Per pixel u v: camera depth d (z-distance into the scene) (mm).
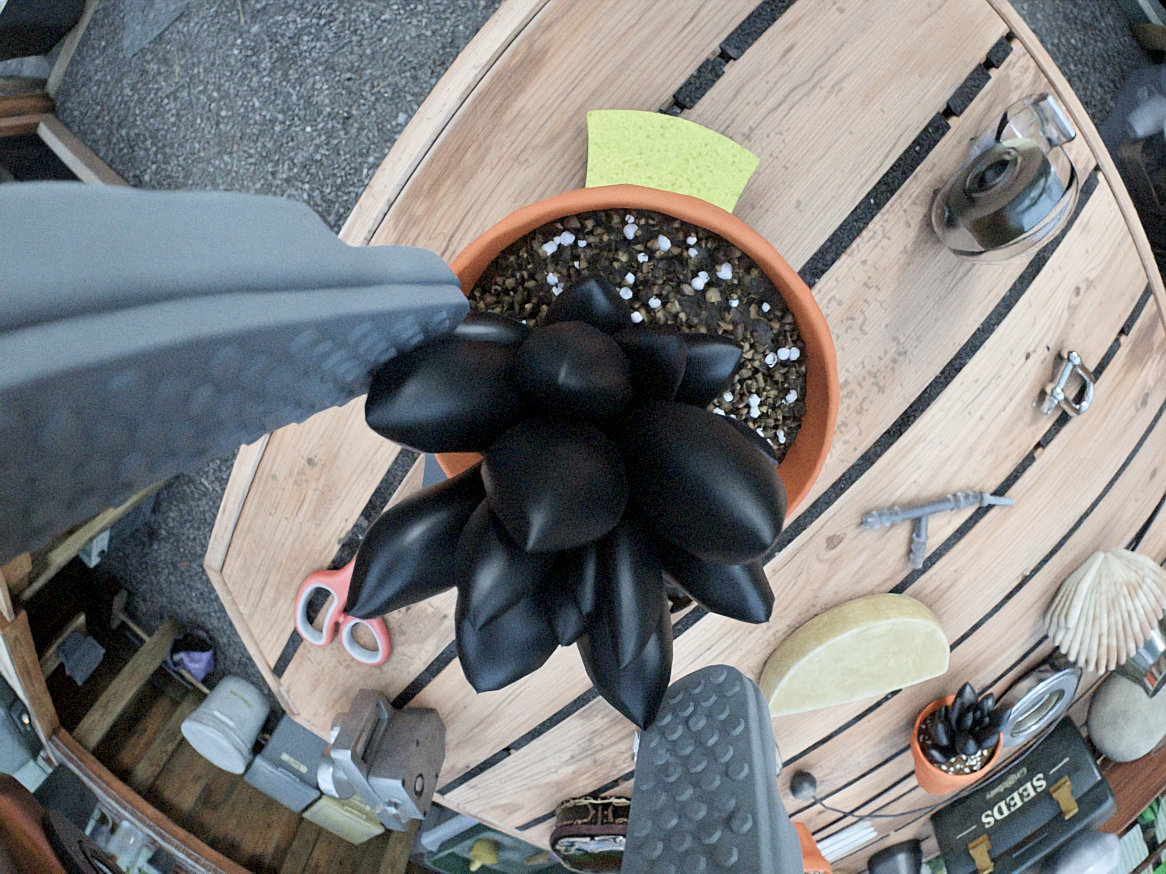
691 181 180
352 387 60
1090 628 237
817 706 290
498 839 1340
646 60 182
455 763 395
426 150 207
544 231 83
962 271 203
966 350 220
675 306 85
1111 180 158
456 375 58
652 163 178
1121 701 277
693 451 55
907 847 437
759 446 73
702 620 303
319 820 1624
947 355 222
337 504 290
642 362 67
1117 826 272
